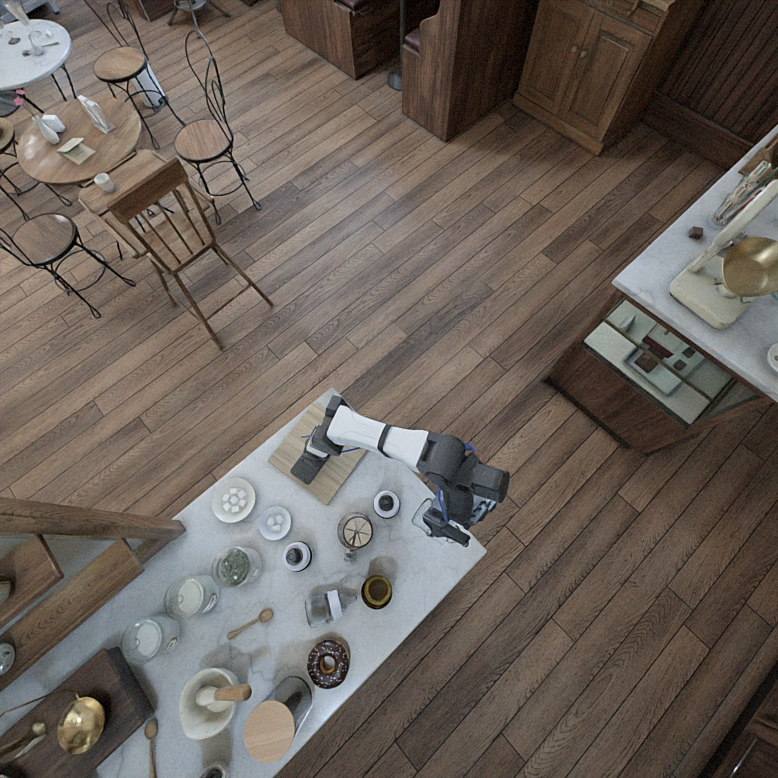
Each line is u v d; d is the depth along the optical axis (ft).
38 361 7.931
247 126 10.114
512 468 6.789
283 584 3.532
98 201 6.024
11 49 7.548
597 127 8.812
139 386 7.641
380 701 5.695
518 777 5.327
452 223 8.728
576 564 6.218
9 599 2.182
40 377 7.801
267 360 7.724
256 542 3.668
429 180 9.204
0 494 7.005
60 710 3.066
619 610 5.970
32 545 2.279
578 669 5.729
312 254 8.590
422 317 7.919
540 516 6.494
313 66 10.853
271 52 11.149
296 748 3.110
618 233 8.442
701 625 5.856
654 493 6.544
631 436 6.376
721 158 8.843
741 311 4.190
